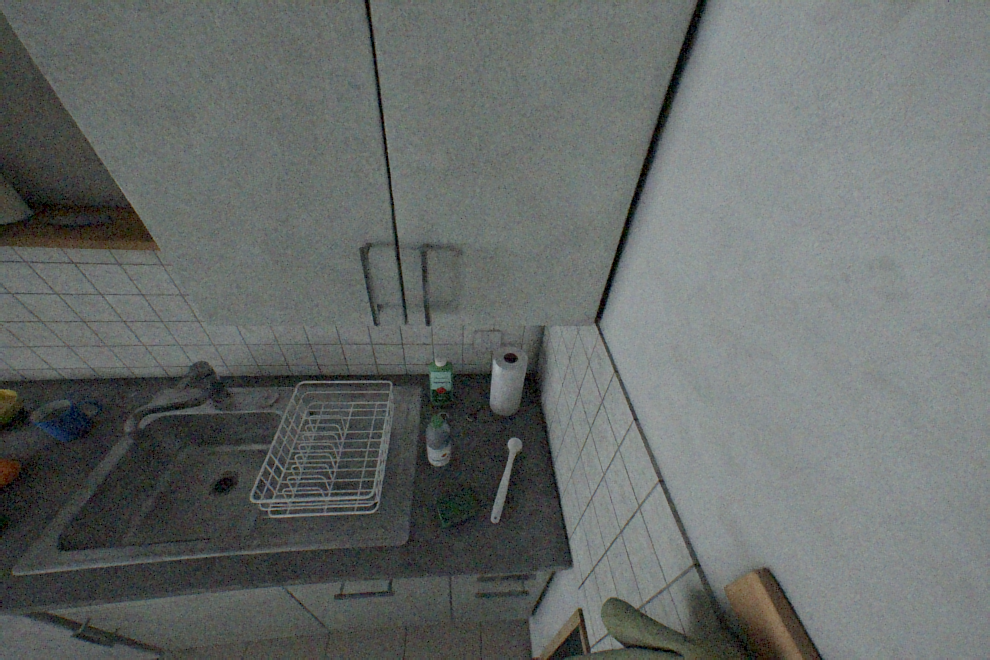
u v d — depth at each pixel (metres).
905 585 0.250
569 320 0.739
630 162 0.540
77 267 0.983
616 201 0.579
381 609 1.232
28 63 0.717
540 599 1.314
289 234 0.584
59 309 1.066
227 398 1.194
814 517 0.305
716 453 0.414
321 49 0.434
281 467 1.008
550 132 0.507
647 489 0.550
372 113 0.480
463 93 0.471
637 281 0.599
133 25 0.416
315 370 1.292
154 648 1.321
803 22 0.318
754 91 0.365
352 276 0.642
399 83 0.460
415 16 0.419
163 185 0.525
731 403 0.391
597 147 0.524
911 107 0.245
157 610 1.048
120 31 0.419
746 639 0.379
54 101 0.755
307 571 0.872
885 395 0.255
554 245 0.625
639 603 0.578
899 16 0.254
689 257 0.462
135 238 0.789
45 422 1.028
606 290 0.726
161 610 1.052
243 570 0.869
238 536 0.918
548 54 0.449
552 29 0.434
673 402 0.497
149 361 1.217
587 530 0.807
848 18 0.284
